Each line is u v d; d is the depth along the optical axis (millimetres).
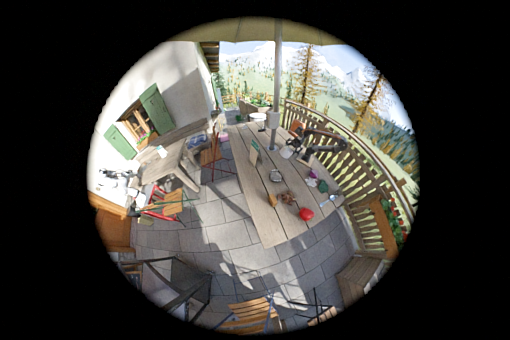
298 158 735
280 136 962
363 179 613
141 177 733
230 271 699
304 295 339
